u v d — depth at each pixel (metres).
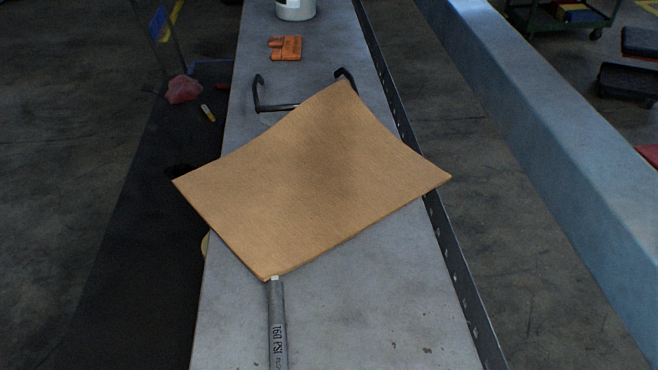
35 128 3.052
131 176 1.281
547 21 3.894
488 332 0.475
